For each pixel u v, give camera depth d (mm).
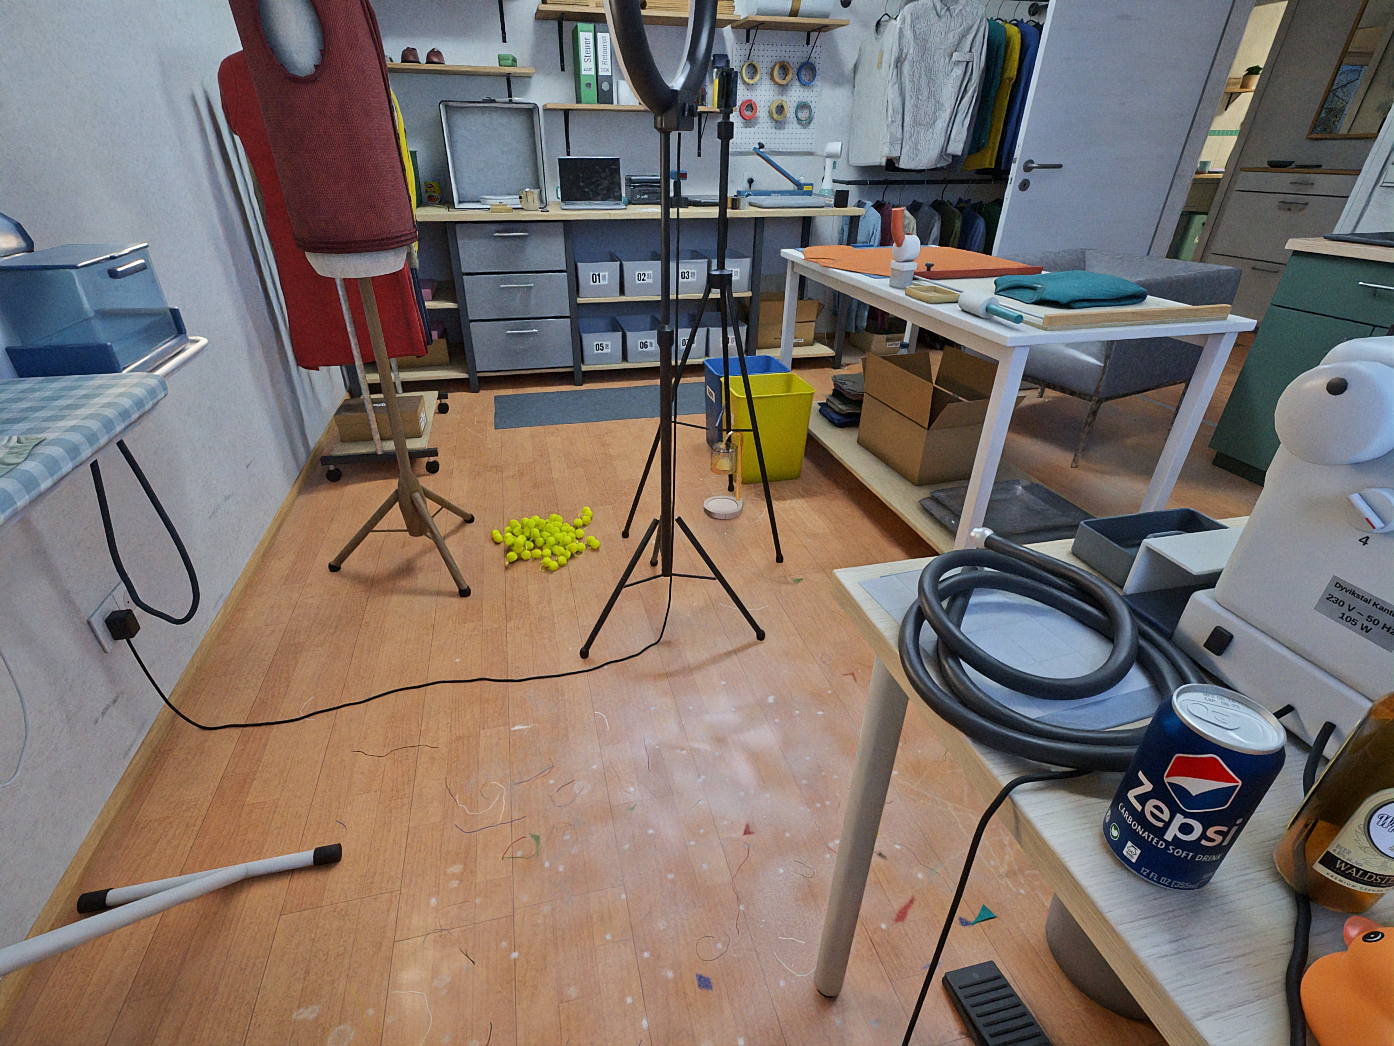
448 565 1968
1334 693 494
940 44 3321
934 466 2265
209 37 2236
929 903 1188
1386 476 450
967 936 1140
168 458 1669
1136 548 771
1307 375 462
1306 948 388
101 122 1560
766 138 3898
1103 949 414
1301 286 2396
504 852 1265
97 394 753
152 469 1594
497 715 1564
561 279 3381
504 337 3453
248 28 1339
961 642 576
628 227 3977
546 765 1440
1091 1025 1029
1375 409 428
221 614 1829
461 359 3735
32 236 1288
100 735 1314
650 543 2238
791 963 1099
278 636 1806
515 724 1540
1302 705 515
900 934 1141
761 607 1935
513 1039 1005
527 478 2661
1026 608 673
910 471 2302
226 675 1675
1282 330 2467
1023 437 3075
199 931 1139
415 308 2498
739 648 1777
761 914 1167
